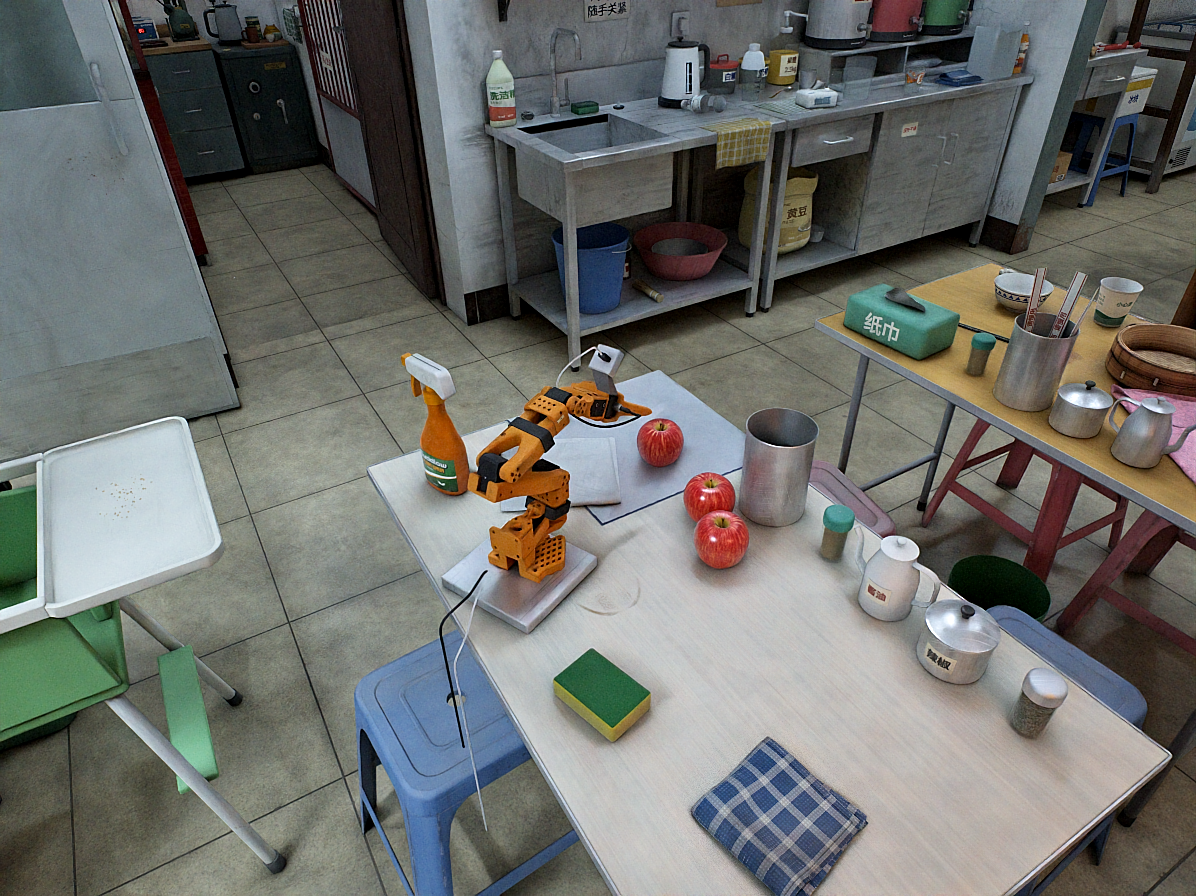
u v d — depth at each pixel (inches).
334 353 123.98
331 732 67.87
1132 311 130.45
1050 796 32.28
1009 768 33.33
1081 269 144.83
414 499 48.90
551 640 39.50
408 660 51.94
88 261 92.91
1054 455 52.14
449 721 48.14
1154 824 59.87
